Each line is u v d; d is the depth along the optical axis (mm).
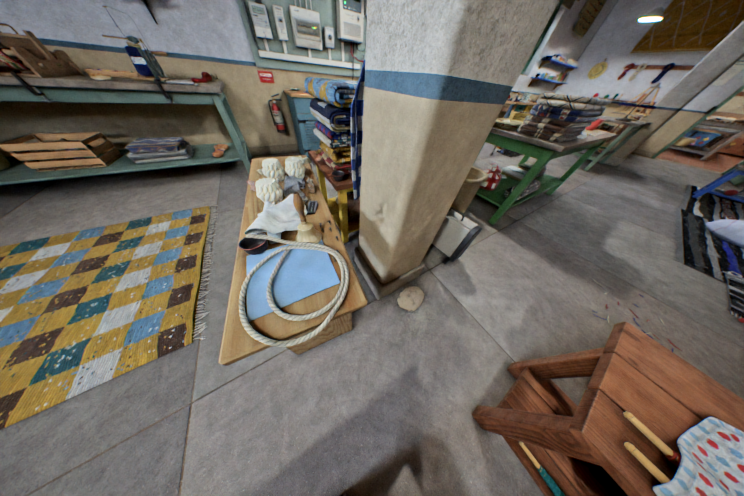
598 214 1859
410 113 353
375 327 843
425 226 645
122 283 894
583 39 4121
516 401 589
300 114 1905
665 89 3697
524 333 879
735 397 354
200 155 1696
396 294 980
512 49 322
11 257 950
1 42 970
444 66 281
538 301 1020
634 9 3717
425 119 336
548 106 1045
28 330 719
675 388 357
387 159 473
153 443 541
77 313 778
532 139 1121
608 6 3821
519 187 1290
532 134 1148
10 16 1104
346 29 1841
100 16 1240
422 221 605
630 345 413
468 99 347
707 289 1197
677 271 1305
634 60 3888
